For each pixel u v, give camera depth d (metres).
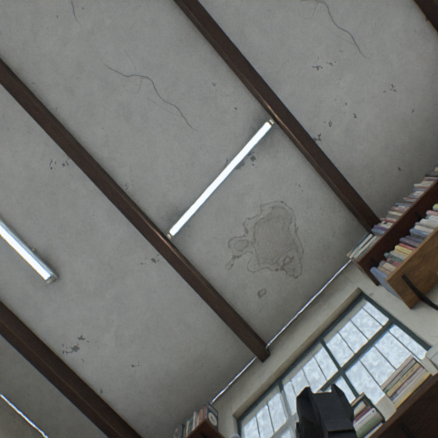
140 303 2.731
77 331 2.756
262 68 2.497
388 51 2.493
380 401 1.559
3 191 2.593
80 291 2.710
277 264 2.703
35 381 2.811
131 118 2.532
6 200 2.602
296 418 2.017
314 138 2.571
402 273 1.775
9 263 2.671
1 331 2.584
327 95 2.529
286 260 2.699
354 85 2.522
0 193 2.595
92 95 2.506
